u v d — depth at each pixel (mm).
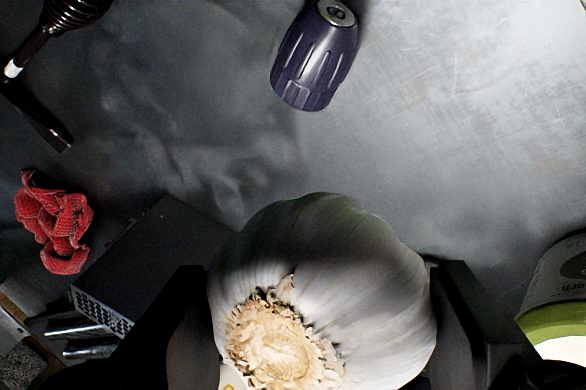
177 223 505
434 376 124
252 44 369
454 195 364
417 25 306
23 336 1041
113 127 506
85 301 482
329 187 416
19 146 613
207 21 377
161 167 508
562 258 323
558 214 335
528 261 368
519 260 371
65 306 854
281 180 438
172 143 478
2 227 780
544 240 352
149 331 95
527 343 101
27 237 760
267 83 384
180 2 378
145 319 100
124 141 511
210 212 514
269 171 438
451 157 347
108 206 600
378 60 330
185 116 448
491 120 319
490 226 365
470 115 323
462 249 389
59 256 658
